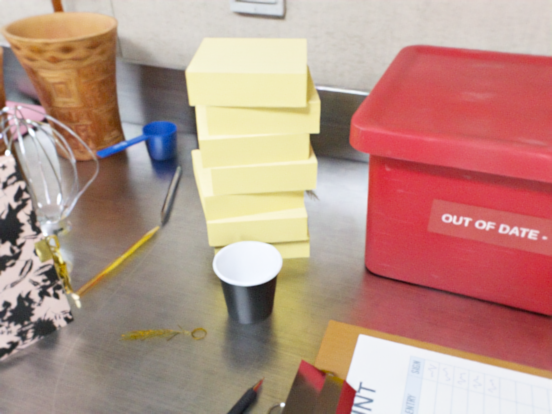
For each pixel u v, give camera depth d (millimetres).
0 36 859
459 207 443
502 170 394
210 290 511
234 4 677
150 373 429
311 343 454
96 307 493
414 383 415
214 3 697
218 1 693
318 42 677
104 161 732
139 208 633
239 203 506
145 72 770
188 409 401
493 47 609
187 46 748
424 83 506
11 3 814
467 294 499
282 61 454
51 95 671
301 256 554
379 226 488
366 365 430
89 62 650
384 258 509
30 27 697
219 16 705
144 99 799
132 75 782
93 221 611
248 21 694
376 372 424
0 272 406
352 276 527
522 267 458
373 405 398
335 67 688
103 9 762
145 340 459
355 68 679
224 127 463
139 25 756
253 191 497
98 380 424
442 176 431
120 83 798
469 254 470
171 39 750
